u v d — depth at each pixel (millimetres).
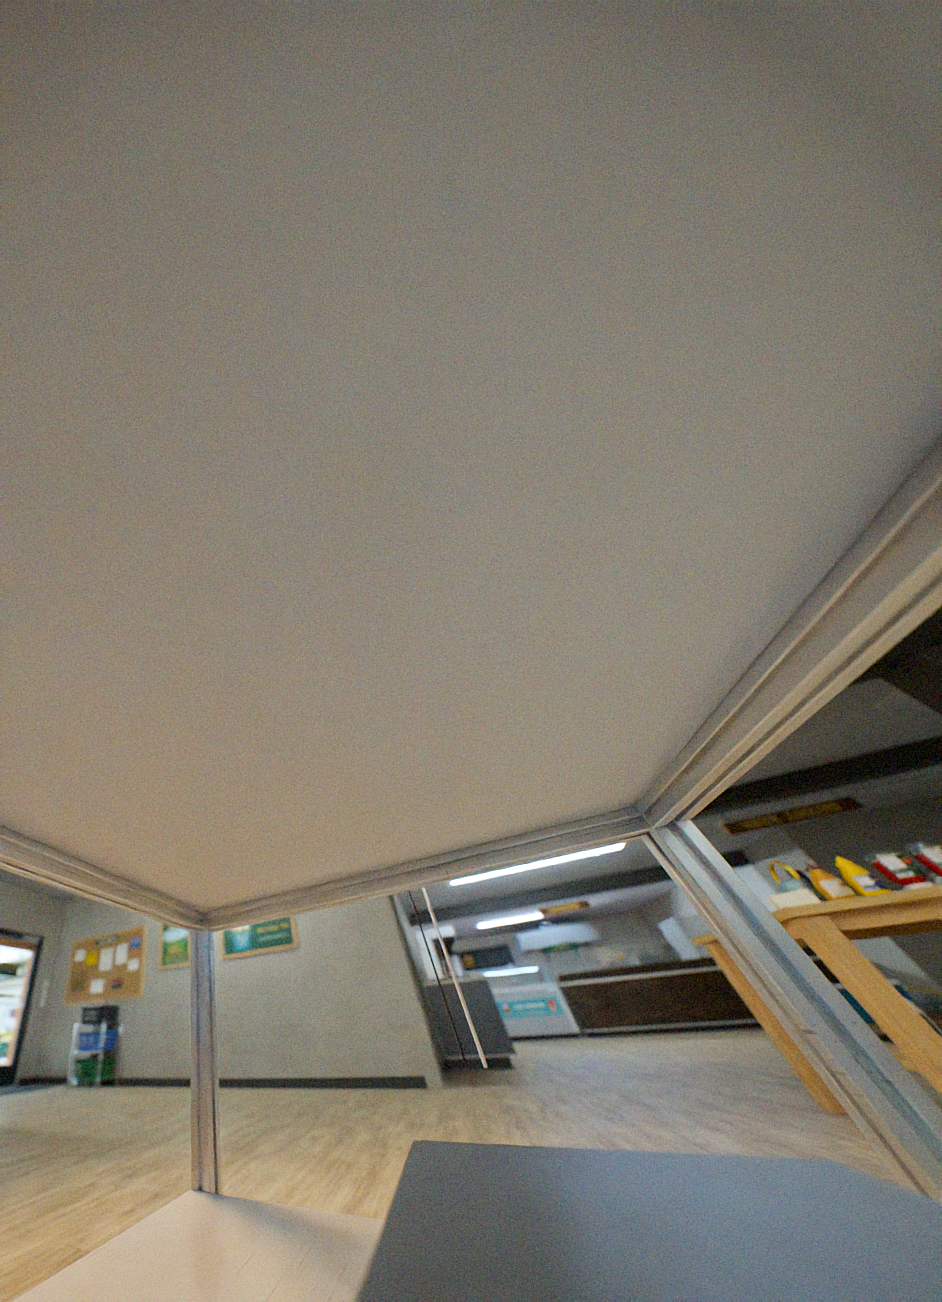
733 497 221
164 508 214
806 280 152
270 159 126
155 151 124
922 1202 200
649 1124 1532
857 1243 173
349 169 128
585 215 138
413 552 241
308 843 617
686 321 161
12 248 138
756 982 448
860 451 203
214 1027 810
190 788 463
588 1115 1738
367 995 3265
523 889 7130
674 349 168
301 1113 2268
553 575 258
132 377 169
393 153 126
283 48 111
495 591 266
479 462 202
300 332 160
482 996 3828
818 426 193
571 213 137
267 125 121
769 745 377
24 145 121
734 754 388
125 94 115
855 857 4738
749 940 447
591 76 116
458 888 6814
